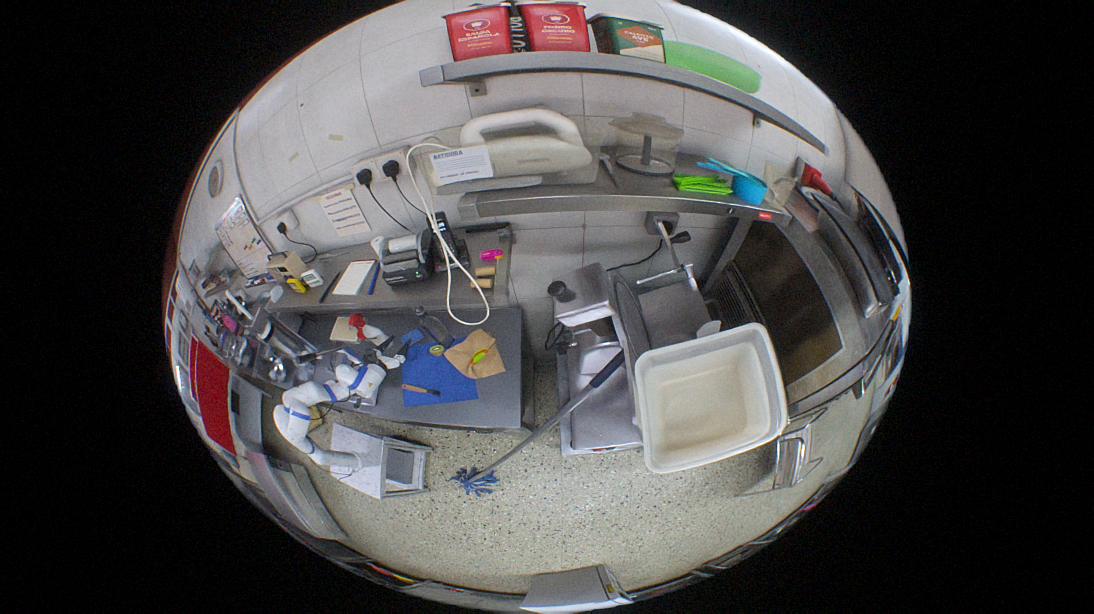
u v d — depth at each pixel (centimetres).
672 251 64.7
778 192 42.9
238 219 52.7
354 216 71.4
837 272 24.9
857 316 18.0
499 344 106.6
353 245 82.6
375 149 52.6
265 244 71.2
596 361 64.8
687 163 49.7
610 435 61.5
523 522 102.4
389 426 149.7
